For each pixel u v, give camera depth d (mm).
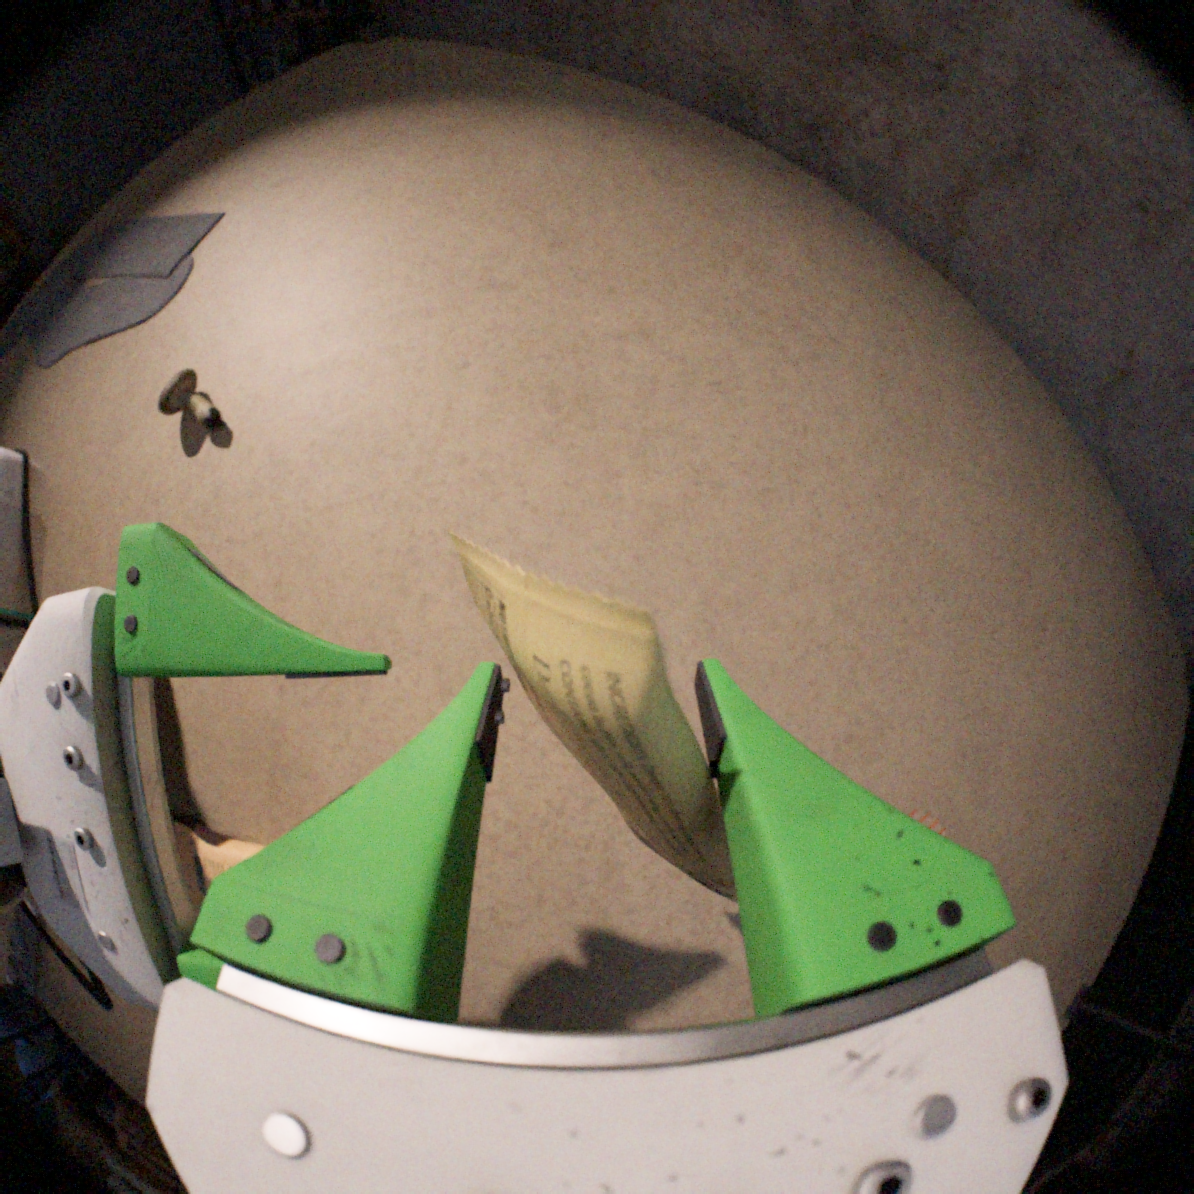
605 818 254
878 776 280
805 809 67
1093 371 307
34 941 141
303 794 231
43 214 542
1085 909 302
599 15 269
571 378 287
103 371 237
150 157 846
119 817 72
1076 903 300
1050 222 222
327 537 253
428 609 257
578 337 292
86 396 232
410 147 304
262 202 277
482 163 309
